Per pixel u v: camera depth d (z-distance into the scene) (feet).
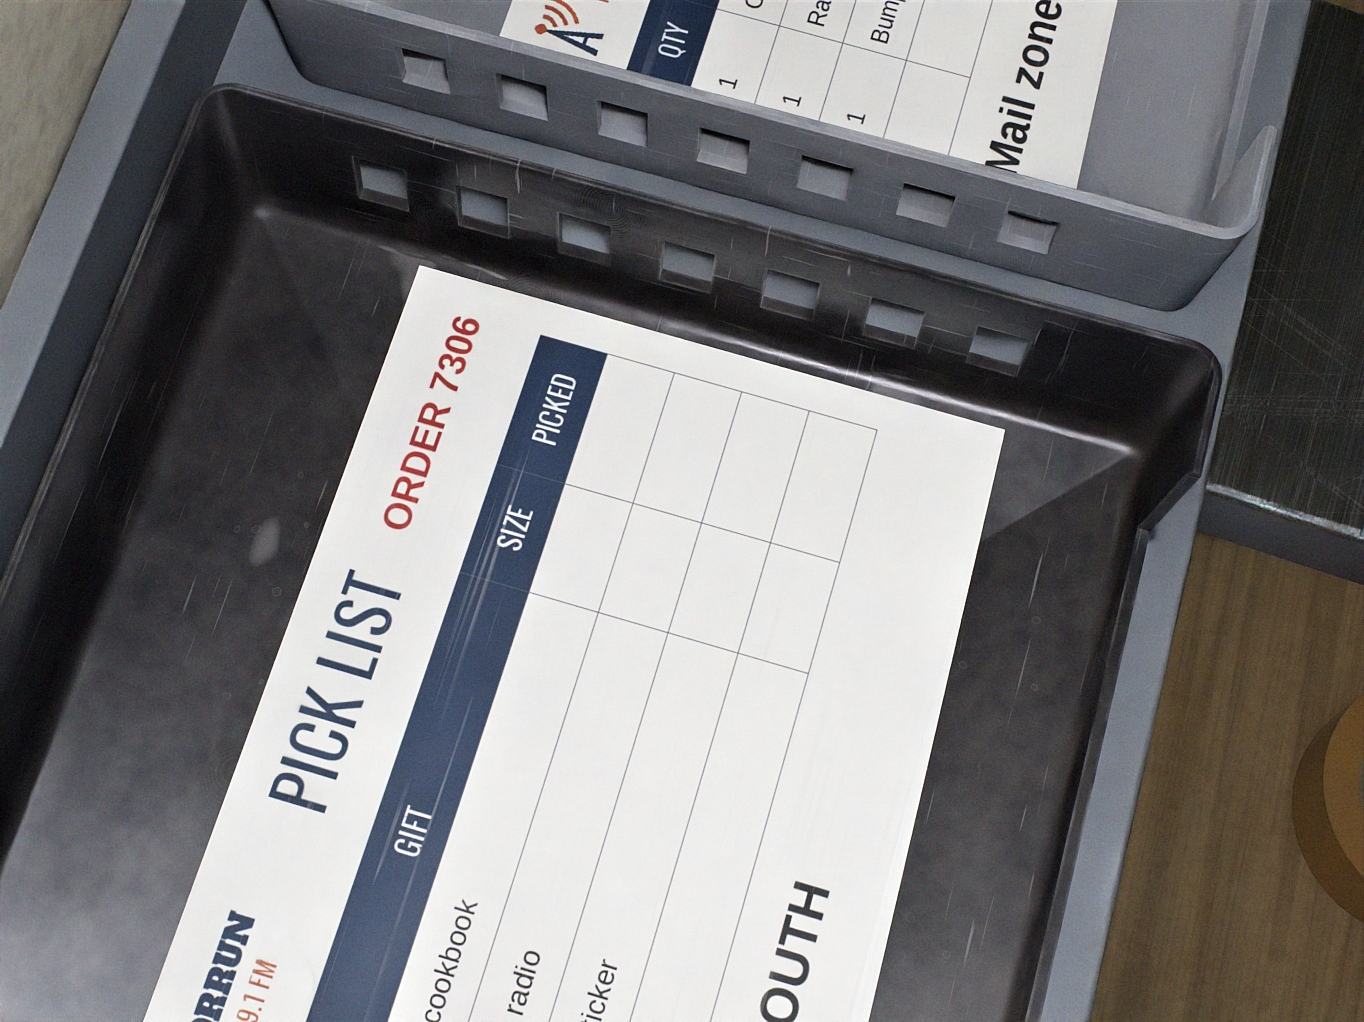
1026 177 1.647
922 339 1.697
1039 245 1.746
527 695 1.642
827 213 1.785
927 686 1.652
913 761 1.633
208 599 1.683
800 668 1.654
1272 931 3.343
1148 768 3.421
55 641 1.626
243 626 1.676
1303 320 3.407
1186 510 1.739
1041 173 1.802
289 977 1.571
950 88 1.826
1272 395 3.365
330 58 1.776
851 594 1.674
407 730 1.631
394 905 1.589
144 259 1.611
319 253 1.779
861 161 1.683
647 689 1.646
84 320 1.691
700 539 1.685
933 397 1.750
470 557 1.676
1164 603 1.714
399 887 1.593
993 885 1.626
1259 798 3.410
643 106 1.700
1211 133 1.831
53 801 1.630
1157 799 3.405
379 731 1.630
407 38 1.705
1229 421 3.350
